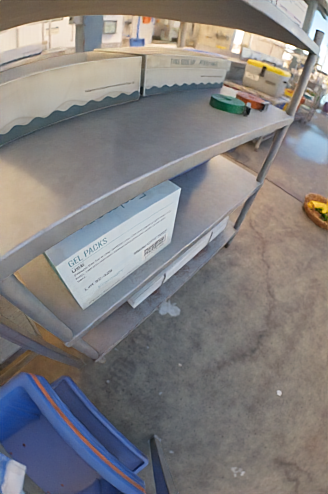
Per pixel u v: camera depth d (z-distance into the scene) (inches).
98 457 12.09
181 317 39.20
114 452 19.86
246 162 77.65
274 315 41.54
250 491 19.69
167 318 38.74
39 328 33.49
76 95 13.97
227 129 16.75
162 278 32.24
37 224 8.25
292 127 122.04
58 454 15.92
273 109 25.03
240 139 17.05
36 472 13.08
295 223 60.24
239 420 28.66
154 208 17.13
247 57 84.95
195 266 38.03
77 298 16.44
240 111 20.10
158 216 18.47
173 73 20.09
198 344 36.45
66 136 13.03
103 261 16.21
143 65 17.05
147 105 18.13
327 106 205.56
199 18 17.18
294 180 76.16
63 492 12.13
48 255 12.64
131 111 16.74
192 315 39.71
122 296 19.91
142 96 19.94
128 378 31.33
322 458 22.46
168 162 12.14
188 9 11.96
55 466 14.65
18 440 15.41
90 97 15.03
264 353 36.46
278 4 10.41
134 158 11.99
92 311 18.56
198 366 34.04
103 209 10.31
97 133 13.58
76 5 8.74
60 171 10.56
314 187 76.23
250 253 50.69
